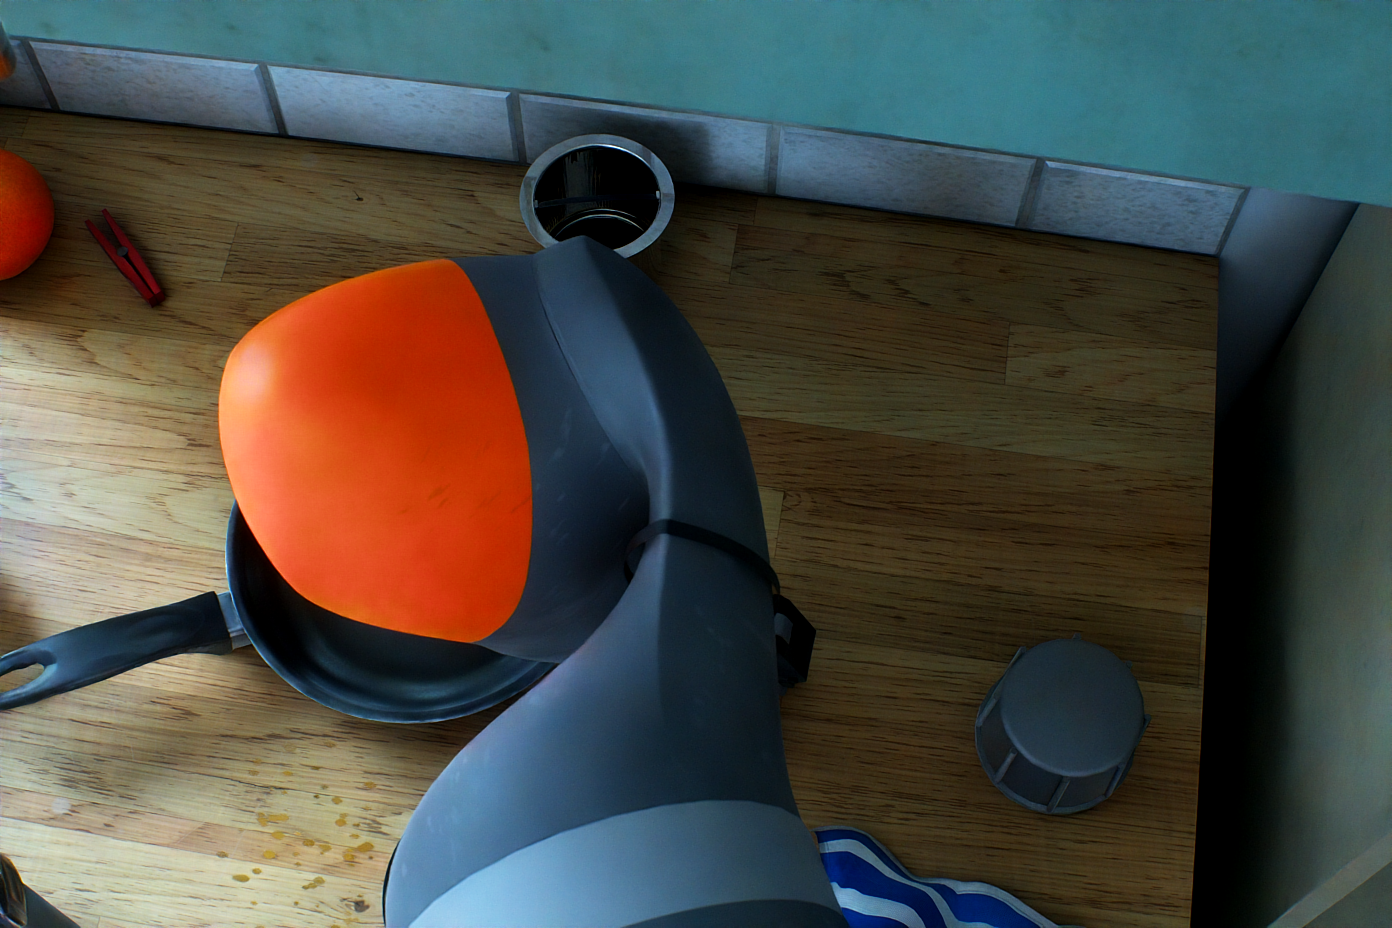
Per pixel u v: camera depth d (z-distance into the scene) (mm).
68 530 1066
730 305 1133
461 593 651
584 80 516
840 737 1019
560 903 536
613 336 643
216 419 1097
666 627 591
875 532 1071
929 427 1099
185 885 980
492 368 639
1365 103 473
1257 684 1136
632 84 514
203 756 1011
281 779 1006
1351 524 983
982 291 1138
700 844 550
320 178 1169
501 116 1126
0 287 1135
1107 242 1154
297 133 1172
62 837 990
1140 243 1145
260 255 1145
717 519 623
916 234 1155
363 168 1173
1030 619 1049
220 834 992
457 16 498
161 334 1121
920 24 474
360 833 994
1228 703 1204
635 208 1144
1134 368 1117
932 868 989
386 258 1145
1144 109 490
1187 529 1073
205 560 1060
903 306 1133
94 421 1096
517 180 1169
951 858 991
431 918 556
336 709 982
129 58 1123
